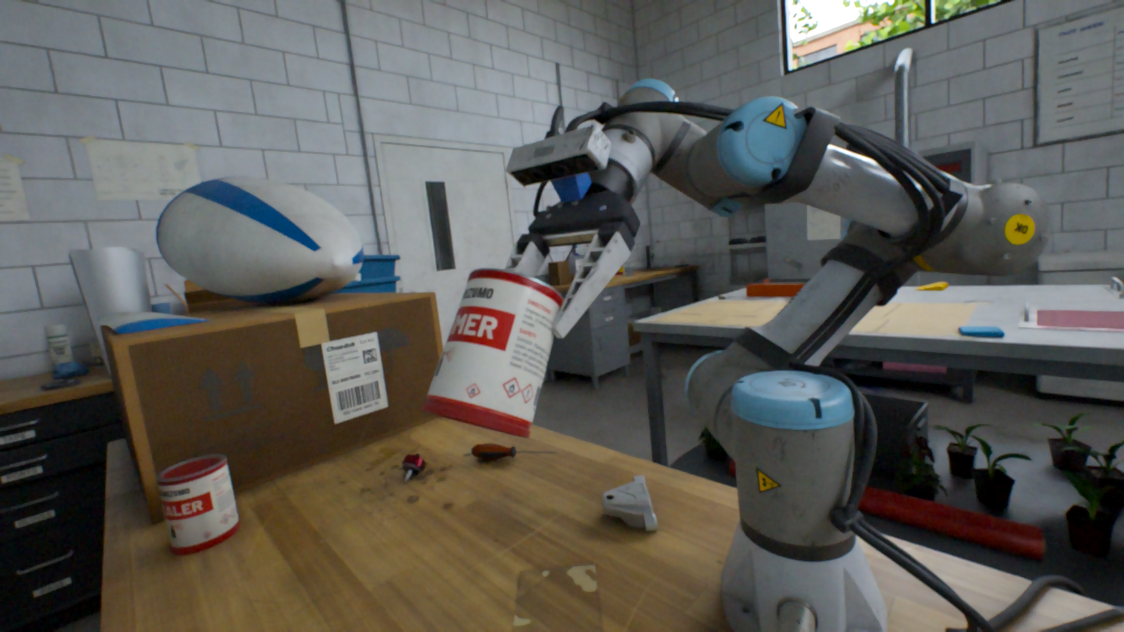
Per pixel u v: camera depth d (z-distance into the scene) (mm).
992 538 1350
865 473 337
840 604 345
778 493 353
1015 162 3272
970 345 1177
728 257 4889
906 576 431
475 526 581
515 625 420
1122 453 2201
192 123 2534
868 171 365
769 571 364
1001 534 1339
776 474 352
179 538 582
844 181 365
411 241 3429
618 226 354
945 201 354
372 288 2721
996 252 364
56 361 2107
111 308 1853
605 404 3595
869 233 469
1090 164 3029
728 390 440
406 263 3404
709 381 484
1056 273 2749
